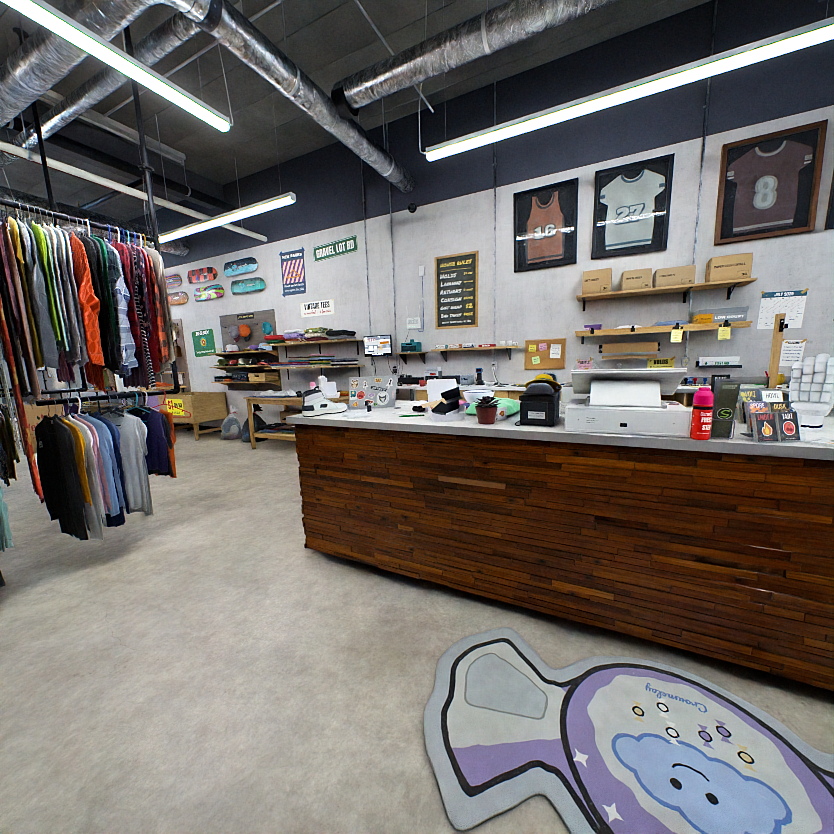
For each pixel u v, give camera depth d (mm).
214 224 4046
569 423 1427
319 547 2160
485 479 1617
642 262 3377
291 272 5271
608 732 1140
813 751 1068
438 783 1023
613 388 1418
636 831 902
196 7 2004
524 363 3987
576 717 1190
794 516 1154
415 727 1187
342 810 973
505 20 2323
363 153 3451
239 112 4011
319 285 5084
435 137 4045
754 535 1209
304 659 1474
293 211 5083
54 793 1034
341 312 4990
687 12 2974
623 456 1351
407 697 1294
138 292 2423
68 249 2011
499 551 1641
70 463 2110
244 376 5809
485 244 3986
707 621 1313
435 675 1380
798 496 1148
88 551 2410
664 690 1276
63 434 2087
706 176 3082
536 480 1515
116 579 2078
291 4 2825
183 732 1195
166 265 6543
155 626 1690
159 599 1886
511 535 1600
